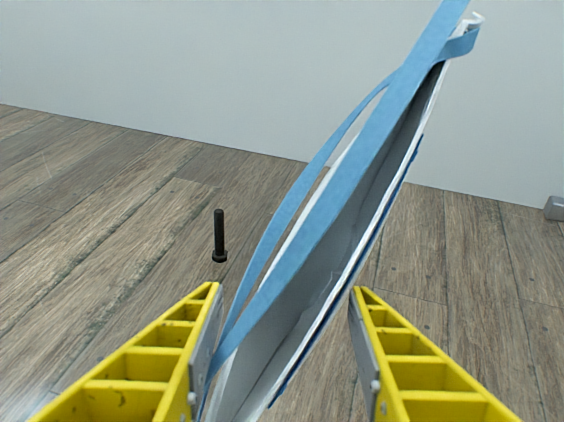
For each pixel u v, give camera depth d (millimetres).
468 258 534
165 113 754
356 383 376
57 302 432
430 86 148
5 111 826
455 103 601
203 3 630
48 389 353
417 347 105
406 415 77
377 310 120
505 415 78
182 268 486
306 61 632
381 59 599
